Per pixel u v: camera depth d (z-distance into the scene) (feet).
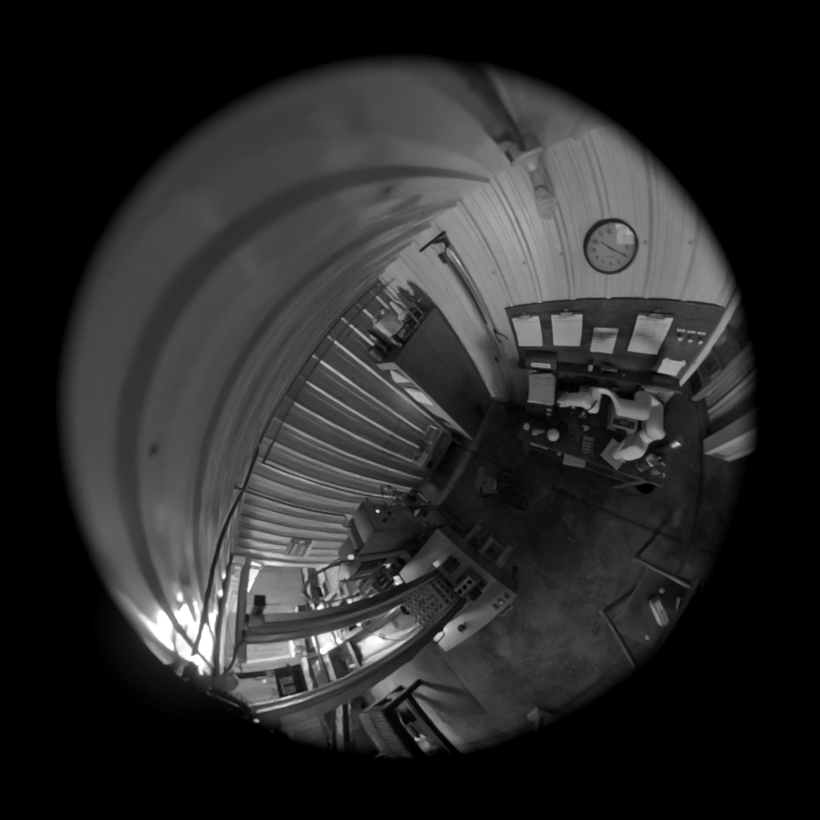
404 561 3.184
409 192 0.542
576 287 1.372
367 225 0.726
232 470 1.435
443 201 1.002
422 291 4.026
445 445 7.195
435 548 2.833
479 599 1.473
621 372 1.512
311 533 4.545
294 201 0.175
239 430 1.161
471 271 2.619
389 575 2.895
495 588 1.482
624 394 1.689
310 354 3.676
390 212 0.727
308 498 4.375
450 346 4.911
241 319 0.467
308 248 0.516
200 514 0.458
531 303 2.386
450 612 1.287
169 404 0.194
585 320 1.642
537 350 3.273
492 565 2.074
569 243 0.871
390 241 1.531
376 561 2.901
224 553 1.416
